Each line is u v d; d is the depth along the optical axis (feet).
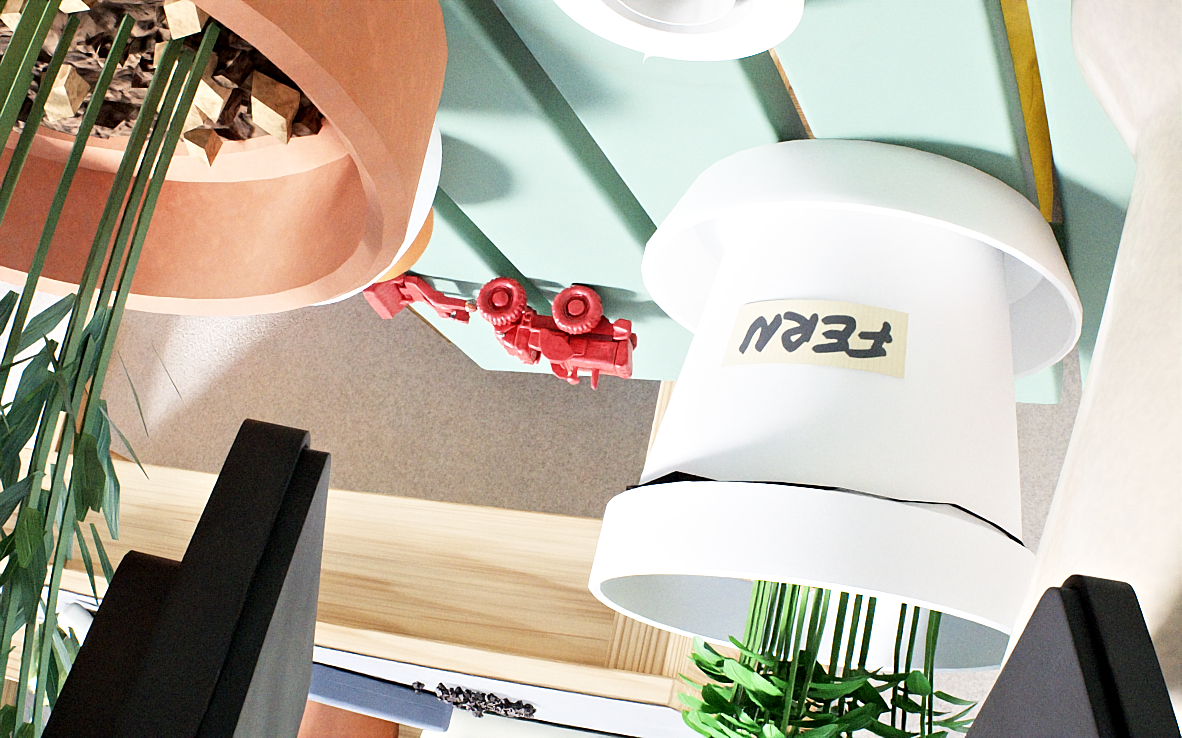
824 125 1.155
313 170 0.669
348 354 5.718
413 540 3.352
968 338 1.155
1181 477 0.449
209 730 0.263
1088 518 0.483
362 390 5.622
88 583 3.583
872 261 1.165
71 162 0.539
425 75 0.511
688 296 1.429
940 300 1.157
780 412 1.114
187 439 5.891
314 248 0.639
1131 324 0.514
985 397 1.145
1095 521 0.478
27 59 0.516
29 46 0.520
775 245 1.215
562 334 1.612
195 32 0.541
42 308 6.594
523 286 1.698
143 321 6.264
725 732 1.093
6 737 0.483
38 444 0.522
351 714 4.298
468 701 3.404
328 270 0.614
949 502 1.077
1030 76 4.312
